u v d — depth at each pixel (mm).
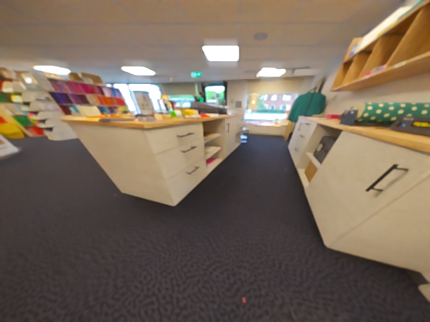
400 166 428
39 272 635
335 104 1956
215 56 2453
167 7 1304
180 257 711
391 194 434
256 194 1261
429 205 411
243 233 857
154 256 713
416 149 381
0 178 1449
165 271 648
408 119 535
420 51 743
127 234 835
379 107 686
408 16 735
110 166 916
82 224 900
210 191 1293
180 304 540
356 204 569
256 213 1027
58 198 1151
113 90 3952
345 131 789
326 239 713
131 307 529
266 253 740
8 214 970
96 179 1468
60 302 539
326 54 2291
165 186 854
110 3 1268
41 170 1649
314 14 1358
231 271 654
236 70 3308
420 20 685
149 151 679
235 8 1299
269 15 1385
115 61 2842
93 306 530
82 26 1637
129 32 1746
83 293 566
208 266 673
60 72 3810
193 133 913
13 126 3154
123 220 938
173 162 846
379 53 971
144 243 781
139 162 772
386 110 680
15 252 719
